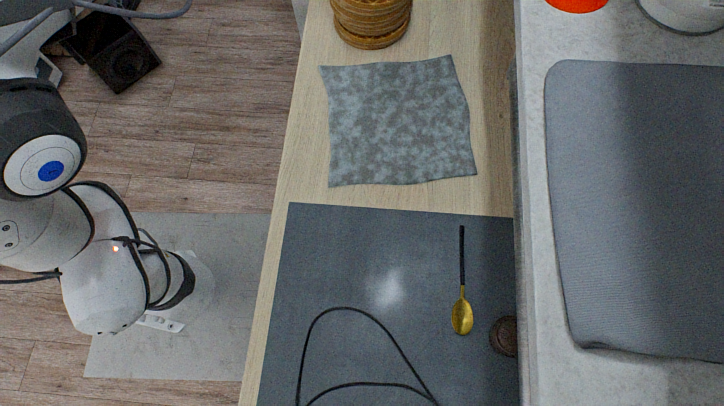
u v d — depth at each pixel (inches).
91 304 24.96
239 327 38.92
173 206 74.24
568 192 14.16
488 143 36.77
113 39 75.02
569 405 12.33
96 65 74.78
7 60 15.33
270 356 31.02
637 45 16.74
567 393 12.44
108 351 38.44
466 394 29.84
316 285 32.76
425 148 36.57
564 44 16.84
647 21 17.14
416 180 35.48
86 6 15.60
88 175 76.74
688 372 12.56
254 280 40.40
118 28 75.87
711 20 15.86
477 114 37.81
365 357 30.85
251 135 78.86
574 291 12.80
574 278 12.94
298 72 39.84
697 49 16.60
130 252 27.53
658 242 13.51
